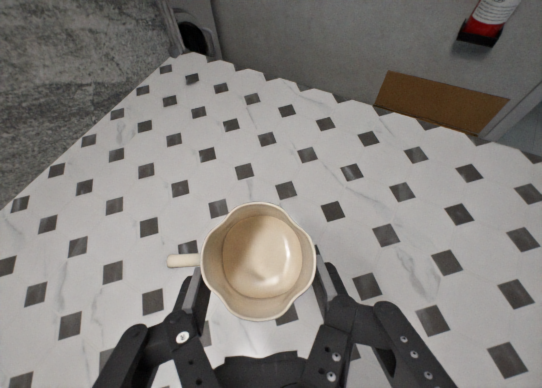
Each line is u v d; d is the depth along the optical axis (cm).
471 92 107.4
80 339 48.7
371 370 42.6
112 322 49.7
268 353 45.0
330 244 53.3
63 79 65.0
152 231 58.4
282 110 73.2
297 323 46.8
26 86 59.1
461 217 53.7
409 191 57.6
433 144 63.1
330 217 56.2
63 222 61.6
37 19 56.0
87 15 63.8
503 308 45.2
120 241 57.9
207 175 64.5
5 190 64.0
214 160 66.6
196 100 78.4
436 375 9.0
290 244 23.2
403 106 126.4
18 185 66.0
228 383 9.5
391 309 11.5
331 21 118.4
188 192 62.6
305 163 63.7
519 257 49.0
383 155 62.8
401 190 57.9
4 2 50.7
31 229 61.4
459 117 117.2
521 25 87.1
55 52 61.2
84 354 47.4
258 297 21.6
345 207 57.1
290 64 148.9
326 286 13.6
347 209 56.8
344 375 10.6
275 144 67.4
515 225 51.9
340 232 54.4
